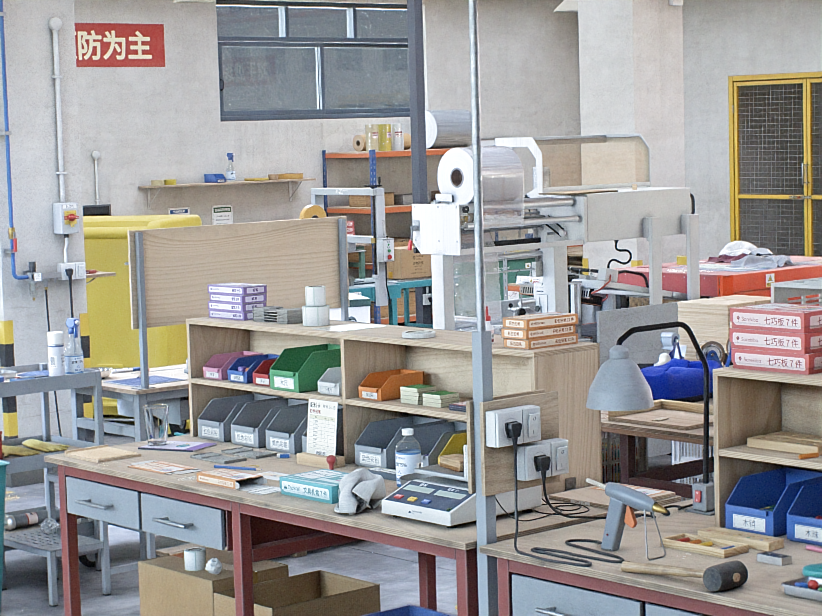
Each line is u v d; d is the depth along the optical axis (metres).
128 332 11.652
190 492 5.738
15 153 10.059
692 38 18.692
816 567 4.353
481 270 4.740
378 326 6.125
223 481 5.641
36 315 10.187
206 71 16.799
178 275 8.239
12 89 10.029
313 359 6.160
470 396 5.910
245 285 6.504
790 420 5.001
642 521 4.996
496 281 15.787
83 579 7.992
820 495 4.796
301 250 8.662
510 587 4.739
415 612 5.893
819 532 4.645
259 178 16.976
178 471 5.927
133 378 8.456
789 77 17.866
